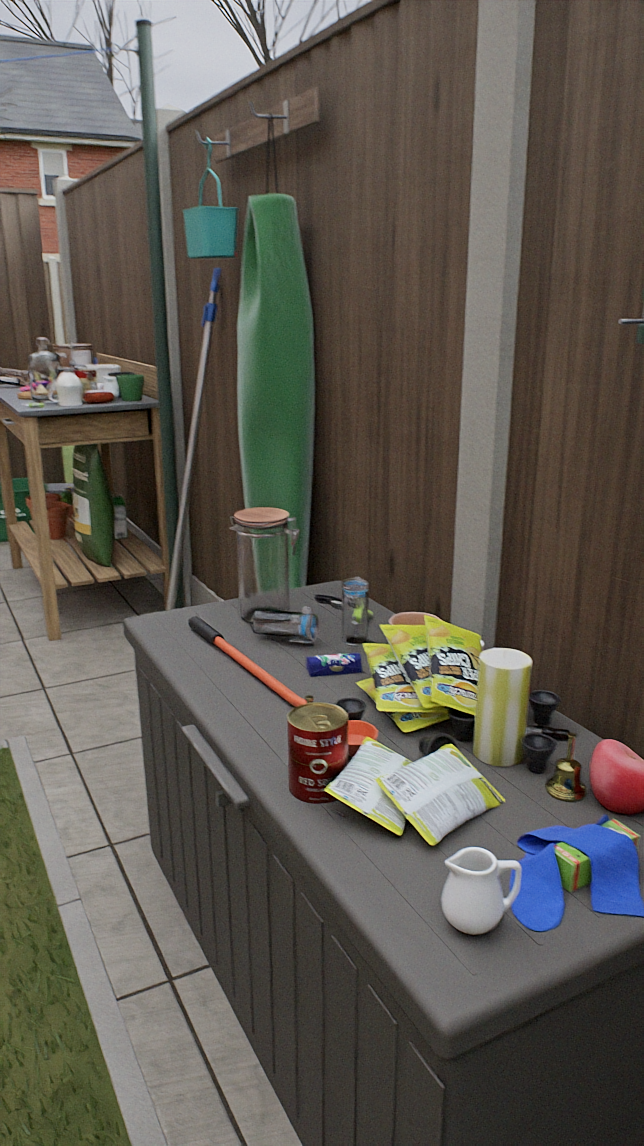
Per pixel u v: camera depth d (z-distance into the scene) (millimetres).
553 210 1299
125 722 2468
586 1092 912
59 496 3735
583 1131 936
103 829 1969
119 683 2720
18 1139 1224
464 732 1218
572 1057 876
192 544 3257
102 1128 1240
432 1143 817
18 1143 1218
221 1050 1379
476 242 1413
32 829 1964
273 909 1161
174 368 3048
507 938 848
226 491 2826
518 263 1372
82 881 1788
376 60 1647
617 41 1128
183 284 2886
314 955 1035
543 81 1267
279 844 1057
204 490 3023
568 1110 905
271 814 1070
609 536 1300
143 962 1568
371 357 1838
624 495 1246
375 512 1933
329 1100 1076
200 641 1594
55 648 2992
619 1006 890
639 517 1231
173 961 1571
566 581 1388
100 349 4157
